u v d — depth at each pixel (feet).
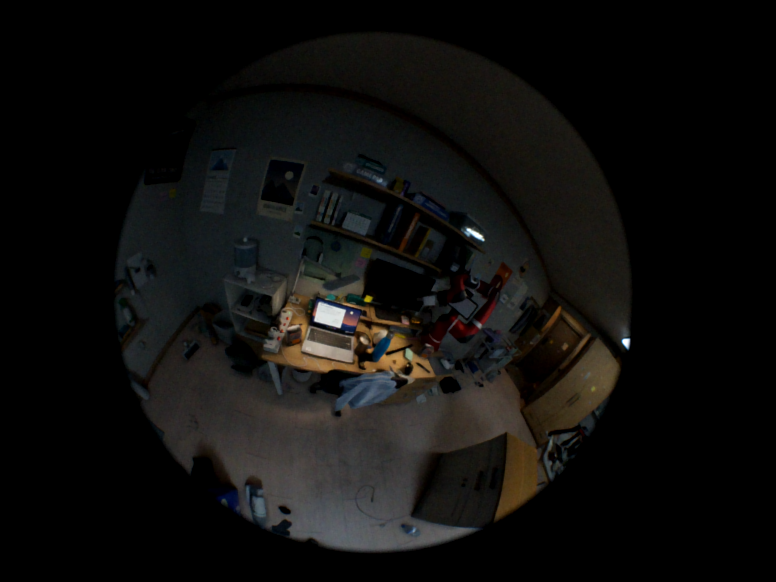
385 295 3.575
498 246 3.737
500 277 4.468
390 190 2.185
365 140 2.057
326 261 3.366
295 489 1.098
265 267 3.220
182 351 1.980
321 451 2.275
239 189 2.054
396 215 2.463
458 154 2.256
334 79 0.857
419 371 3.087
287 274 3.365
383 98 1.348
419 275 3.491
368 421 3.490
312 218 2.833
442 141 2.074
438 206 2.435
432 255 3.685
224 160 1.493
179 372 1.506
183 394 1.213
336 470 1.926
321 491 1.280
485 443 1.905
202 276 2.855
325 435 2.710
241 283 2.373
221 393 2.124
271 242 2.927
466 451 2.166
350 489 1.521
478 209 3.059
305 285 3.677
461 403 4.908
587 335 3.091
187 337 2.405
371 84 0.985
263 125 1.357
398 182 2.241
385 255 3.539
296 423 2.677
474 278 2.939
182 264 2.240
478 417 4.294
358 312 3.120
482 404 5.005
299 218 2.778
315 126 1.709
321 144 1.981
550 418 2.449
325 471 1.816
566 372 3.104
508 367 8.795
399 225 3.129
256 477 0.912
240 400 2.346
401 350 3.449
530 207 2.262
